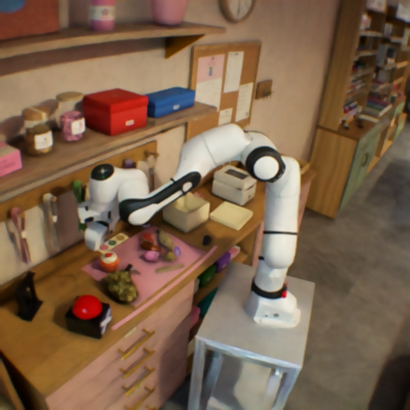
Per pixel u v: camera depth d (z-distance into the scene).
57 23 0.939
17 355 1.061
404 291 2.877
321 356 2.285
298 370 1.279
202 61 1.670
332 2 2.690
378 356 2.304
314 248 3.268
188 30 1.204
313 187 3.705
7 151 0.904
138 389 1.514
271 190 1.183
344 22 2.896
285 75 2.479
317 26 2.619
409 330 2.514
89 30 1.016
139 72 1.399
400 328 2.528
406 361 2.272
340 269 3.053
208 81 1.770
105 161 1.416
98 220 1.174
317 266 3.059
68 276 1.390
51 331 1.163
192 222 1.710
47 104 1.122
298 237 3.387
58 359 1.077
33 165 0.958
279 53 2.285
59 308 1.251
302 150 3.359
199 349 1.385
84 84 1.211
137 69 1.384
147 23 1.278
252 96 2.183
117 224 1.621
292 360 1.288
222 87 1.891
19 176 0.902
